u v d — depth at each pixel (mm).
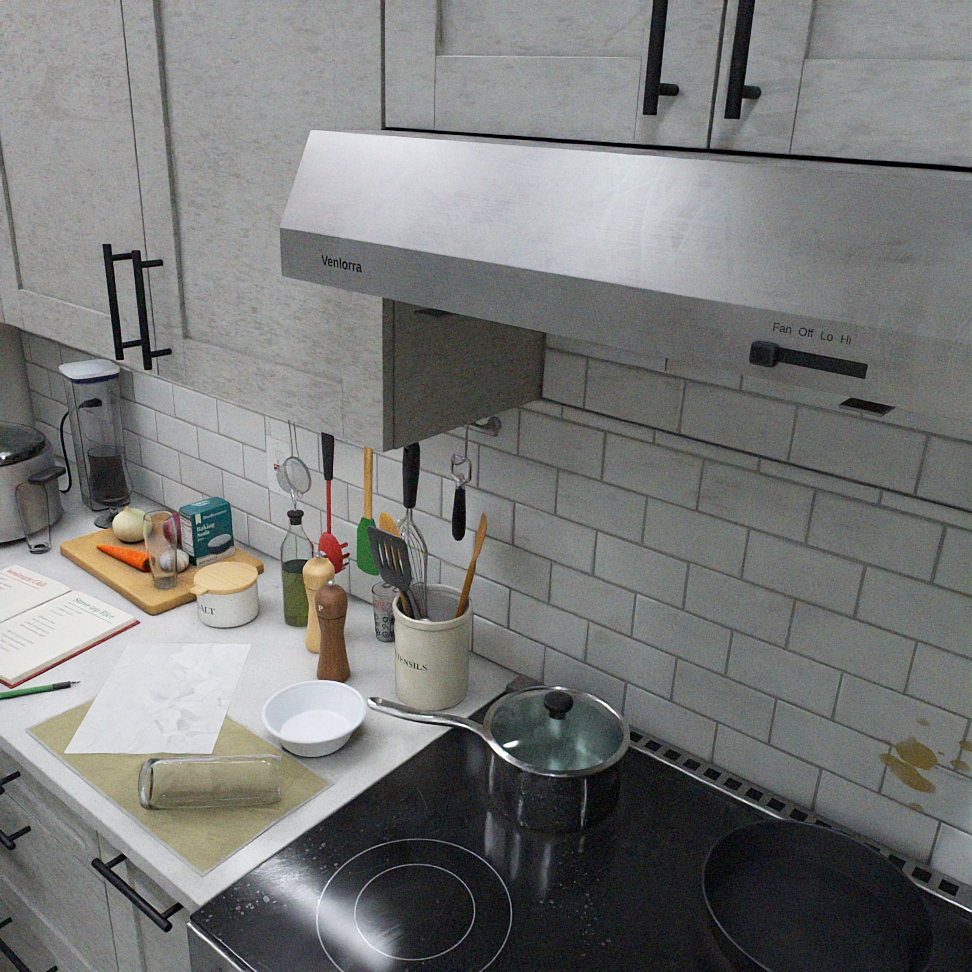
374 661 1598
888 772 1200
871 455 1100
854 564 1152
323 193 903
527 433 1416
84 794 1272
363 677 1553
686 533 1289
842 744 1230
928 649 1123
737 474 1216
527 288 762
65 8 1314
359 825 1239
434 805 1279
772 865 1193
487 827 1244
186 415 1984
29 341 2332
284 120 1105
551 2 849
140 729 1401
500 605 1556
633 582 1371
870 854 1165
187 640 1635
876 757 1205
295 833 1221
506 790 1241
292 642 1643
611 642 1428
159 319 1370
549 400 1375
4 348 2330
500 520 1502
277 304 1206
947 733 1137
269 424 1814
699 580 1298
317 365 1191
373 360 1113
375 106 1001
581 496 1386
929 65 670
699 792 1324
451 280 810
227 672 1550
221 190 1212
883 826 1227
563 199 749
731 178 672
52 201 1479
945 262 584
